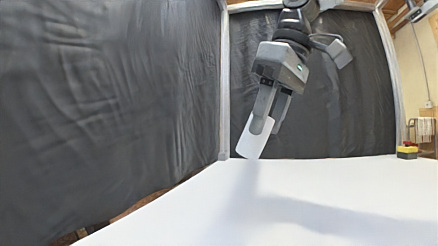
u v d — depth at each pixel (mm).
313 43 165
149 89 298
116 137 205
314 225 169
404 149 364
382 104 519
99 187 165
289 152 682
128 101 237
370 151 526
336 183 307
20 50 69
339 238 127
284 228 177
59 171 119
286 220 197
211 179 420
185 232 175
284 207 239
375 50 532
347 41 590
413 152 333
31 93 87
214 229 187
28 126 85
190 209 243
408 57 1017
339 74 603
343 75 603
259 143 230
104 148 181
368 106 546
